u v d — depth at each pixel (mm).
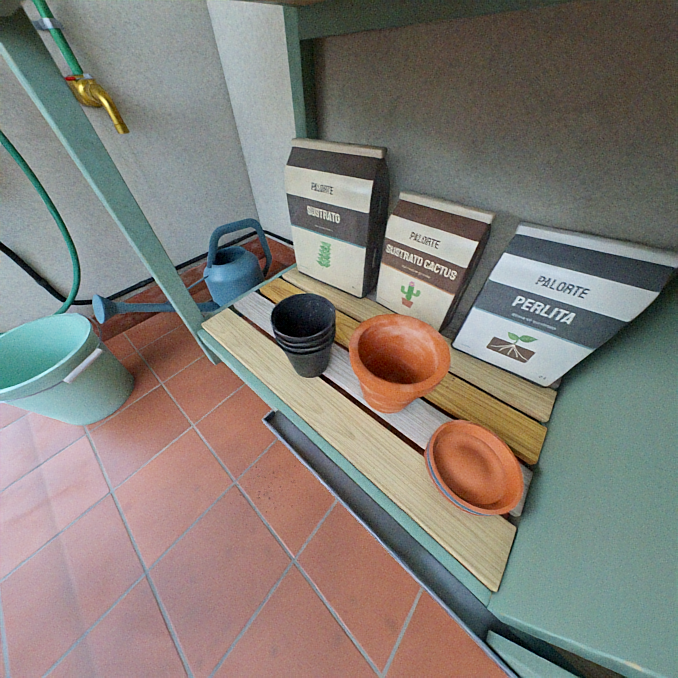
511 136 426
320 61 560
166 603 428
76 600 435
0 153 541
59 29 500
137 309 661
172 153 761
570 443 350
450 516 357
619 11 303
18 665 389
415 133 518
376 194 501
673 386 248
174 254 905
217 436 621
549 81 367
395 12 390
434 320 560
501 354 492
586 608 200
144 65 634
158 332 882
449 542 338
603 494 249
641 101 327
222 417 655
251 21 612
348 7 425
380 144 577
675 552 169
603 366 389
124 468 579
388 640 391
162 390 718
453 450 391
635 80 322
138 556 471
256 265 866
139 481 559
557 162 408
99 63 581
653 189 361
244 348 588
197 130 781
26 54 295
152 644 398
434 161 524
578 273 349
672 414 231
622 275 327
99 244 736
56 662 389
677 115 316
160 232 838
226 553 469
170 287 552
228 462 579
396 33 449
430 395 487
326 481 407
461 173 505
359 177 487
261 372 540
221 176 897
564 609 216
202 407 677
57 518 518
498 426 441
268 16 579
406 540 353
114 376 653
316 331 524
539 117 393
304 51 526
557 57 351
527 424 441
